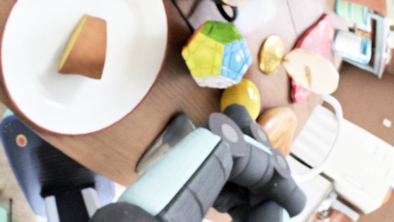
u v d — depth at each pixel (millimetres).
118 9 184
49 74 164
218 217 503
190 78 281
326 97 767
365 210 1521
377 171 1364
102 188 849
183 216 50
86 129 203
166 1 215
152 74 229
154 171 58
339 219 1563
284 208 102
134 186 51
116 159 257
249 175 96
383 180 1271
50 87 170
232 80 230
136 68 219
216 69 213
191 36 242
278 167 104
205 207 60
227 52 207
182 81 275
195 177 62
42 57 153
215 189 67
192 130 285
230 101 292
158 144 278
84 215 643
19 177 558
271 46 349
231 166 83
